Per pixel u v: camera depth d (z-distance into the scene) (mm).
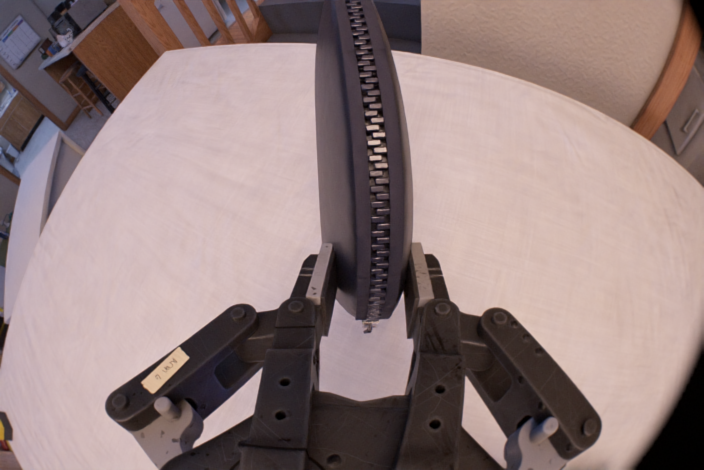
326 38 107
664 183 117
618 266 140
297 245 292
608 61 181
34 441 229
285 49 474
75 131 2670
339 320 243
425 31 384
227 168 375
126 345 294
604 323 125
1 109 3174
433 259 101
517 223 221
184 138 440
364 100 80
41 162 855
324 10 116
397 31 1003
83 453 214
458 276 223
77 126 2717
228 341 74
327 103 109
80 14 1299
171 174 409
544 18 226
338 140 94
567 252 183
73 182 525
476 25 318
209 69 525
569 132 231
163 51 869
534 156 242
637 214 142
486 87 305
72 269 395
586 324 139
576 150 219
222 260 312
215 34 2450
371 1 90
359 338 229
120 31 1622
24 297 420
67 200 502
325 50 110
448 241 242
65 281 388
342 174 92
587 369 114
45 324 360
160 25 792
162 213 377
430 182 276
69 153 965
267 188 339
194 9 2110
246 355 83
